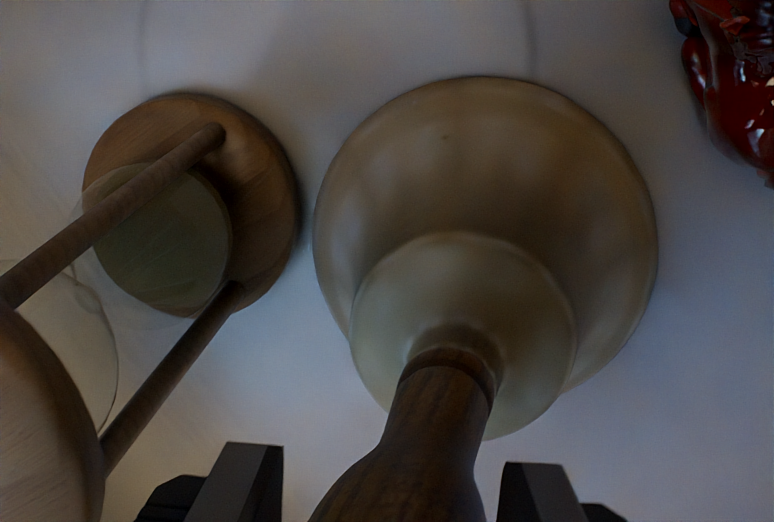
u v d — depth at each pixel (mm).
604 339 232
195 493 113
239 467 111
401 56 231
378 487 126
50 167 258
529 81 227
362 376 200
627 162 225
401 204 210
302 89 238
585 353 229
